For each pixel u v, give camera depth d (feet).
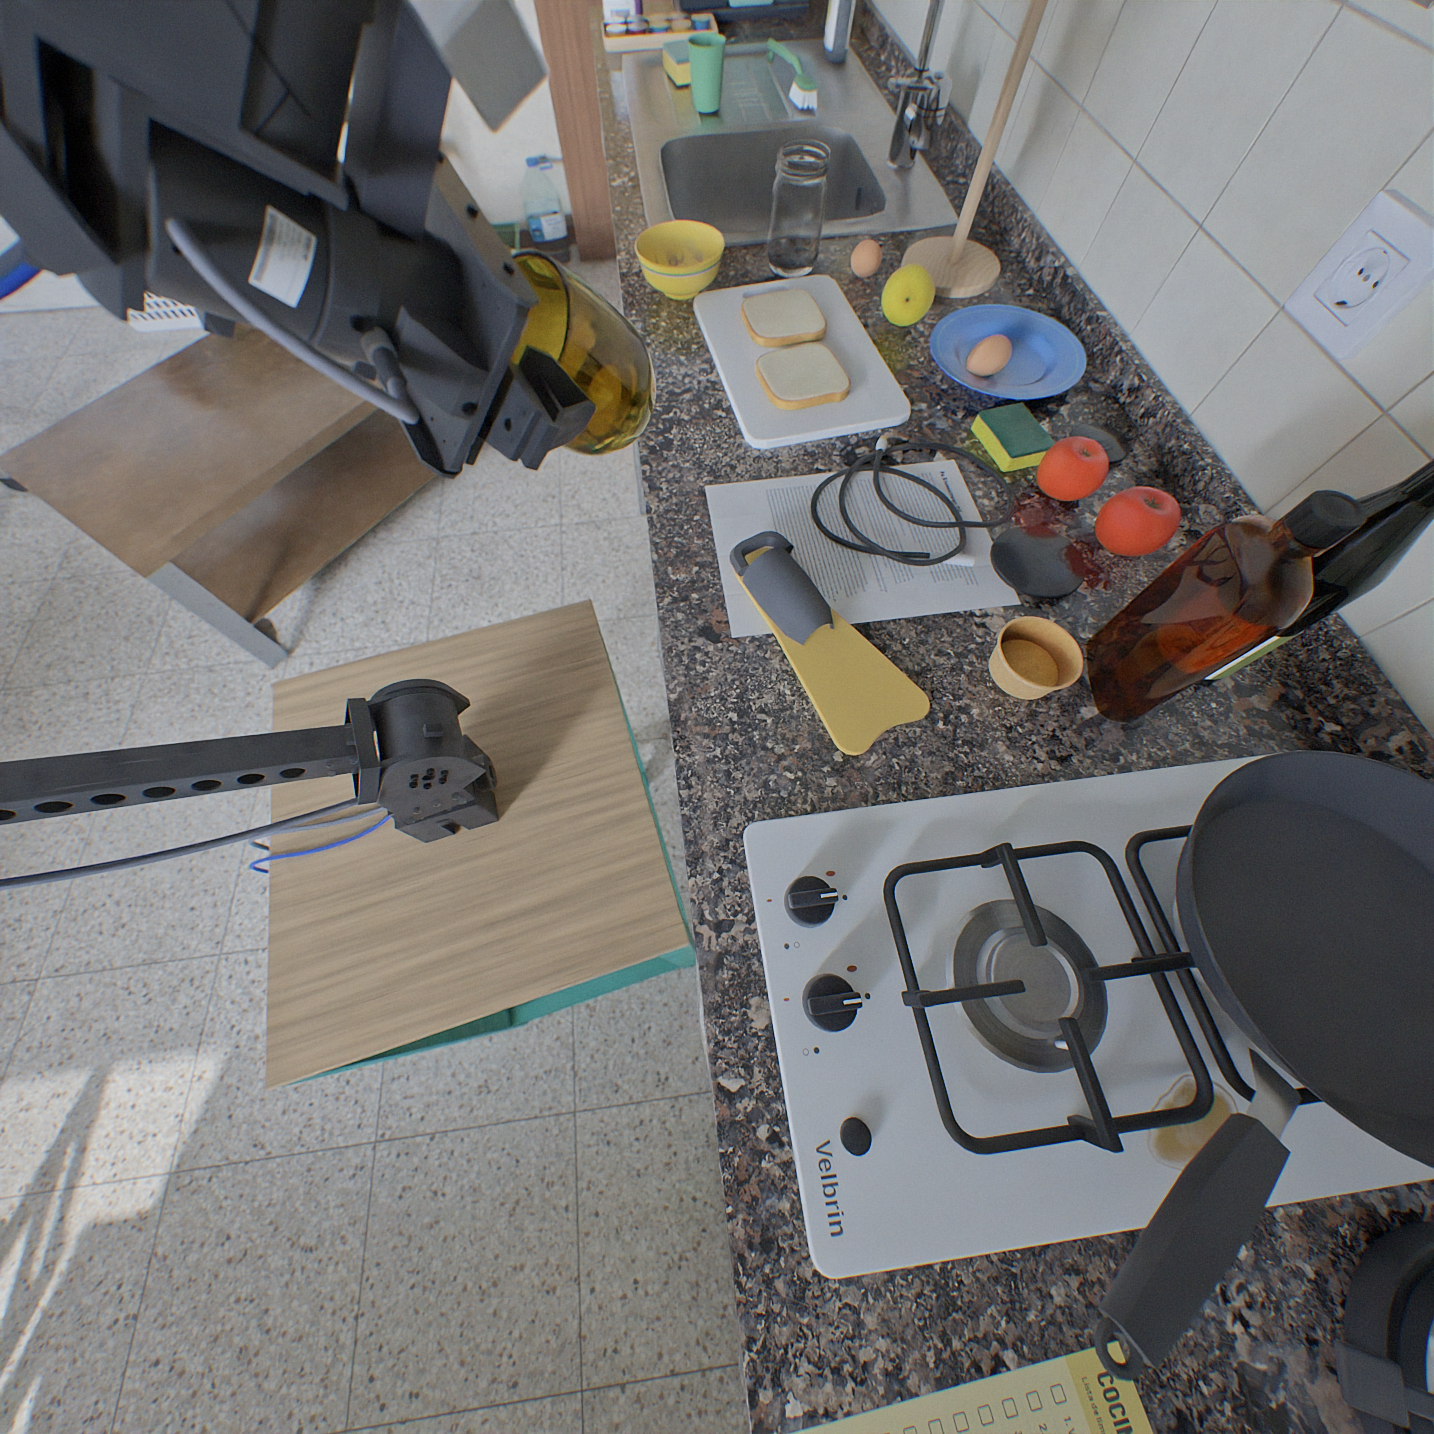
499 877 1.991
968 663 1.761
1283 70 1.646
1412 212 1.391
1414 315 1.434
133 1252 3.434
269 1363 3.212
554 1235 3.438
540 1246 3.417
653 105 3.638
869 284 2.679
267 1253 3.422
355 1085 3.794
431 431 0.875
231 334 0.700
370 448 5.762
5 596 5.668
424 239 0.739
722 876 1.489
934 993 1.219
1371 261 1.495
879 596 1.876
